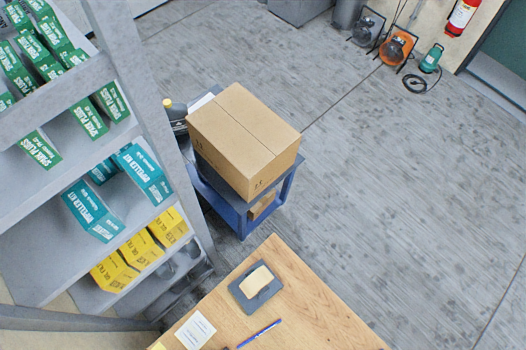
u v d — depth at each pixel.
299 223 2.048
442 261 1.896
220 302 1.004
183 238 1.094
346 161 2.279
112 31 0.331
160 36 3.008
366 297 1.806
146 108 0.451
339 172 2.234
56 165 0.477
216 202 1.920
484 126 2.425
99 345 0.918
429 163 2.259
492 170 2.218
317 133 2.407
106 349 0.940
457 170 2.225
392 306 1.774
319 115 2.495
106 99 0.466
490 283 1.807
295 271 1.051
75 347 0.777
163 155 0.565
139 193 0.807
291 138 1.241
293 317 0.977
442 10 2.450
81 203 0.672
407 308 1.764
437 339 1.664
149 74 0.412
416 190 2.152
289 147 1.236
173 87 2.667
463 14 2.190
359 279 1.861
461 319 1.711
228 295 1.015
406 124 2.441
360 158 2.290
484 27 2.259
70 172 0.477
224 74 2.736
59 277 0.698
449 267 1.874
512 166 2.231
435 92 2.611
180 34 3.017
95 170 0.765
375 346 0.924
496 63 2.471
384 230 2.013
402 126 2.431
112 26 0.327
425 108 2.522
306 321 0.970
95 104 0.538
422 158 2.282
